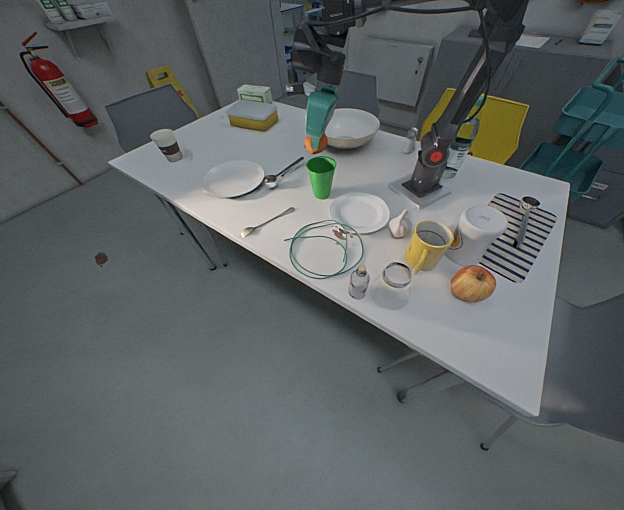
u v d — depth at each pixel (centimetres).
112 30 179.3
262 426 99.2
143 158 88.4
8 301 137.4
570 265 142.9
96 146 201.6
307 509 84.4
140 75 204.1
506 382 41.7
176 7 203.2
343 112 91.7
